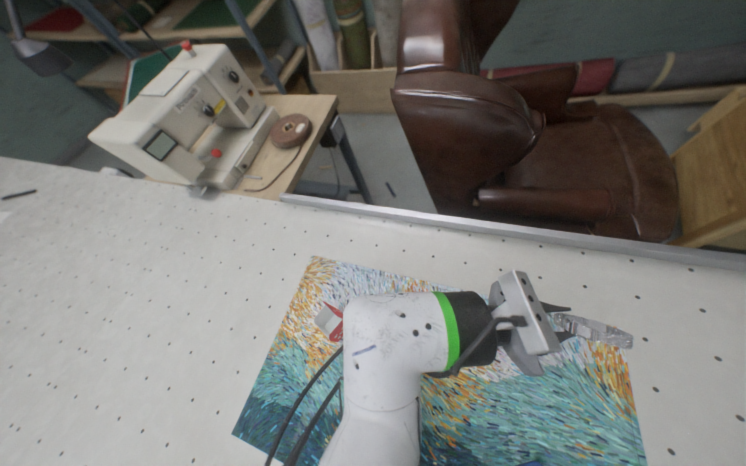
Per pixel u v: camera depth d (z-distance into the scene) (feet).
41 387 2.245
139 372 2.112
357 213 2.393
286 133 3.045
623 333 1.151
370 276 2.056
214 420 1.813
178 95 2.425
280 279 2.235
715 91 4.752
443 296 1.132
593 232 2.890
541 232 1.831
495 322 0.870
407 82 1.885
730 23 4.781
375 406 0.978
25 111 8.530
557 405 1.454
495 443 1.434
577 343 1.563
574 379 1.490
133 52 6.731
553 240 1.836
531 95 3.564
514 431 1.440
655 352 1.487
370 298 1.108
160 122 2.317
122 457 1.847
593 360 1.513
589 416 1.413
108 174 3.625
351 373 1.030
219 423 1.797
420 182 5.658
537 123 1.806
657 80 4.897
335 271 2.148
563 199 2.551
